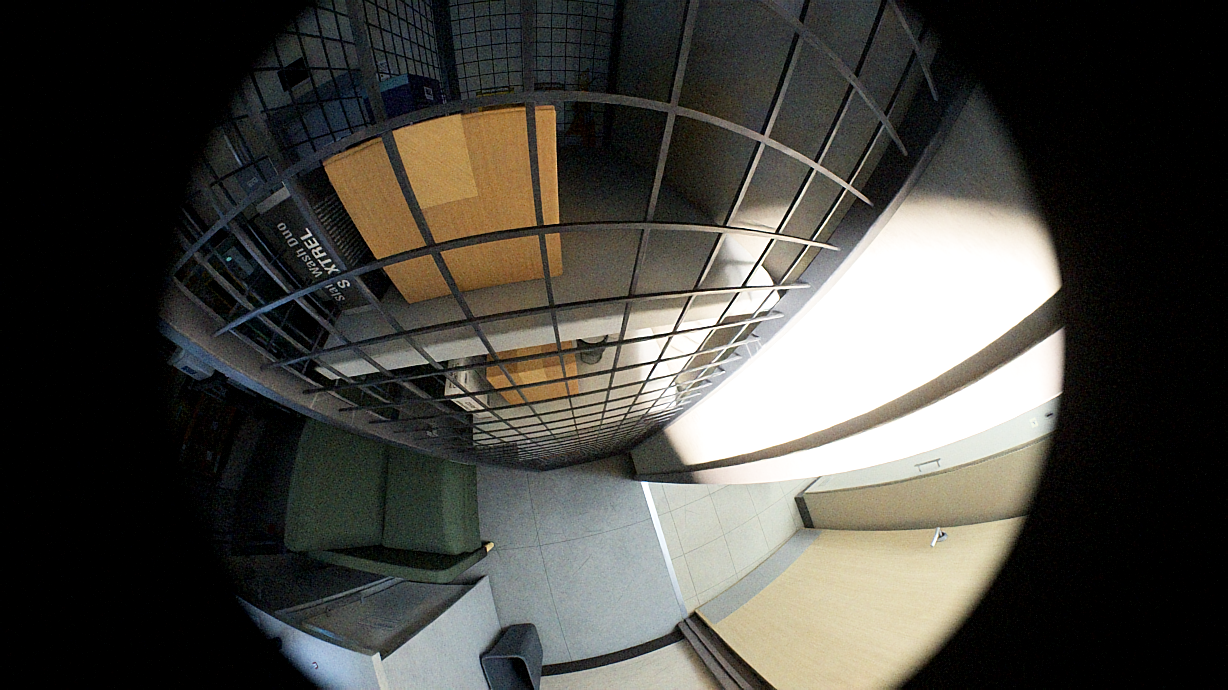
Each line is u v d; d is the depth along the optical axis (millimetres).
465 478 917
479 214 131
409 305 167
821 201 161
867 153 65
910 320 102
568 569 904
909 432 96
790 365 249
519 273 185
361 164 70
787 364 253
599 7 414
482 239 78
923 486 376
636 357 627
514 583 809
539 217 81
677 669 409
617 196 345
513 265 176
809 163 72
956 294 60
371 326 149
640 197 354
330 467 480
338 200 97
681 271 226
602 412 337
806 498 1058
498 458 549
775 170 201
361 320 151
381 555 465
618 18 324
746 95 185
